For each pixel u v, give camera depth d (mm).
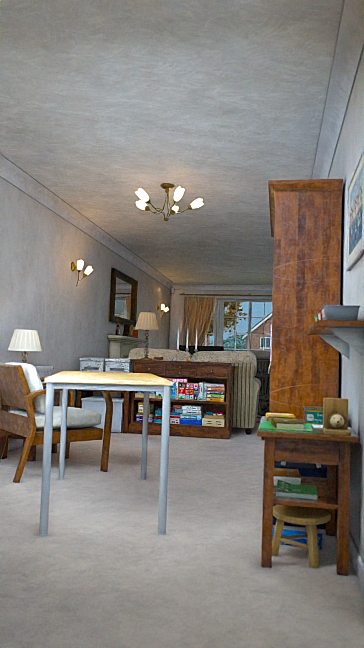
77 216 5937
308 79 2925
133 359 5938
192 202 4810
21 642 1577
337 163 3482
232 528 2709
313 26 2462
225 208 5488
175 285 11292
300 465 2919
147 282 9363
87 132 3727
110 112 3407
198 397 5821
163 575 2096
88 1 2342
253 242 7030
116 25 2506
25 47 2713
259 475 3977
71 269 5933
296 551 2413
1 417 3991
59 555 2266
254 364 6297
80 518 2786
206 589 1983
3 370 3781
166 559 2263
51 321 5454
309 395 2987
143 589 1964
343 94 2985
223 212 5641
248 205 5353
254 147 3887
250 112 3339
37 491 3296
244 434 6129
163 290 10666
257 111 3323
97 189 5006
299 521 2228
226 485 3626
